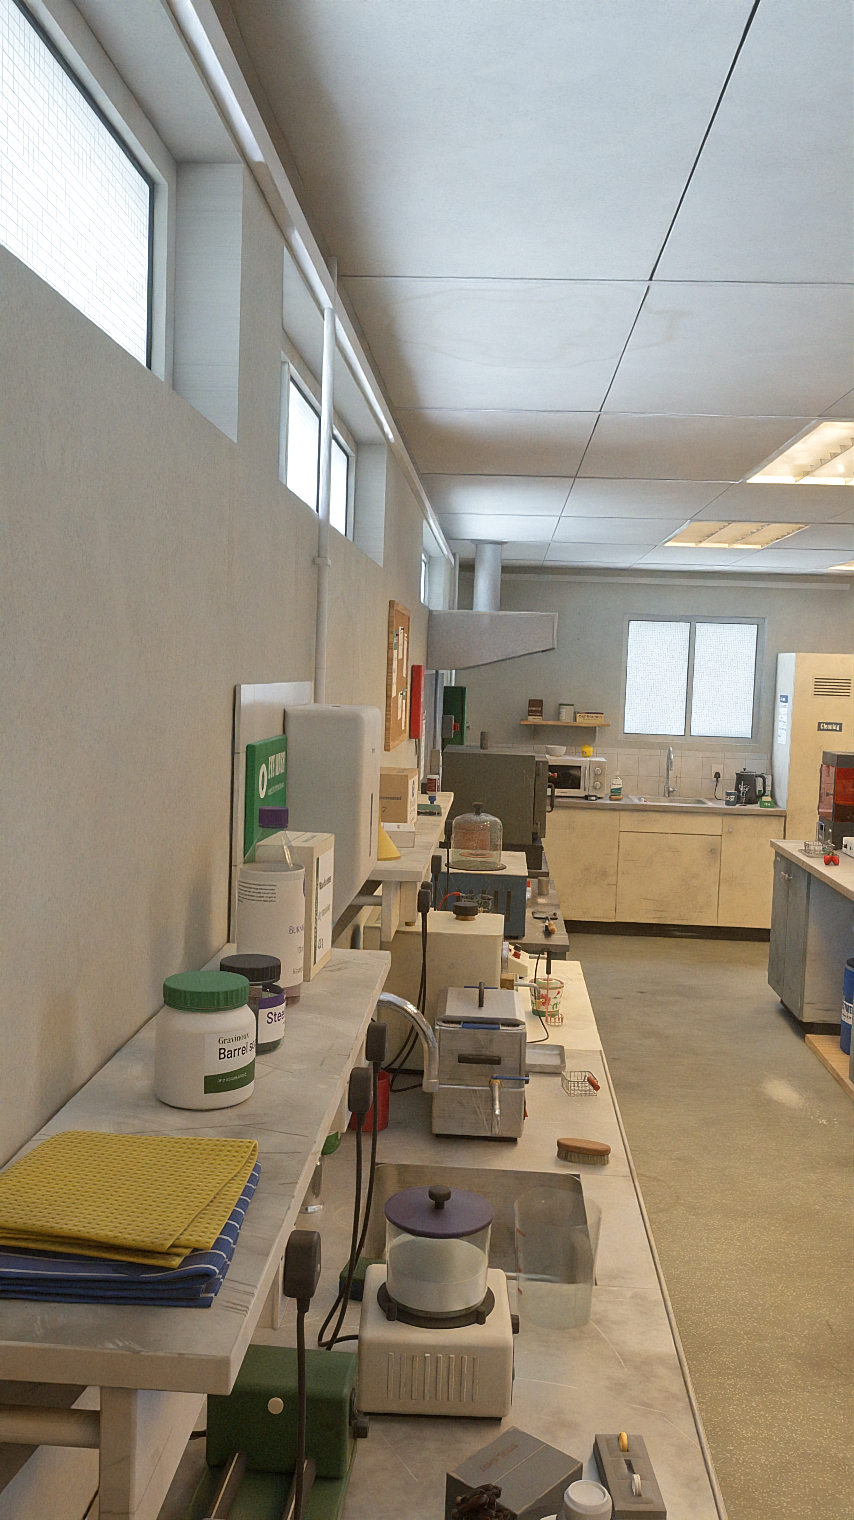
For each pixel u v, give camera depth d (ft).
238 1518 4.067
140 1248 2.397
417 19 4.669
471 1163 7.301
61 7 3.879
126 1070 3.726
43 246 4.001
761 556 24.751
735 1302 11.751
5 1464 2.561
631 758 29.417
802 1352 10.918
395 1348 4.747
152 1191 2.640
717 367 9.754
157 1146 2.875
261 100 5.362
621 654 29.285
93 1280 2.401
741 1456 9.430
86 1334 2.270
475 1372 4.744
